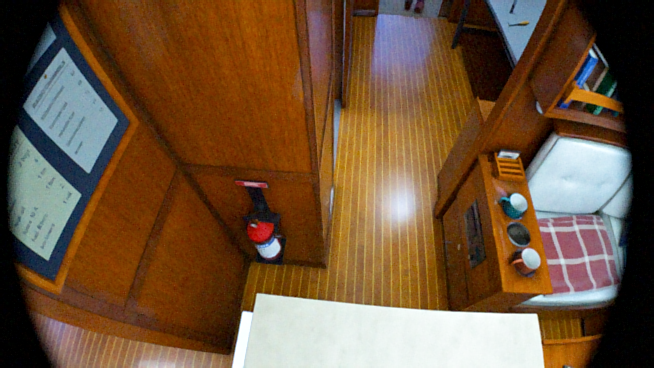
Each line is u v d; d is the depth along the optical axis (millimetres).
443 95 2410
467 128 1526
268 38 533
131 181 724
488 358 662
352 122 2294
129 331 723
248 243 1533
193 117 745
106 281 647
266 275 1710
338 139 2212
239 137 793
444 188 1847
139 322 770
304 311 747
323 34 778
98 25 526
